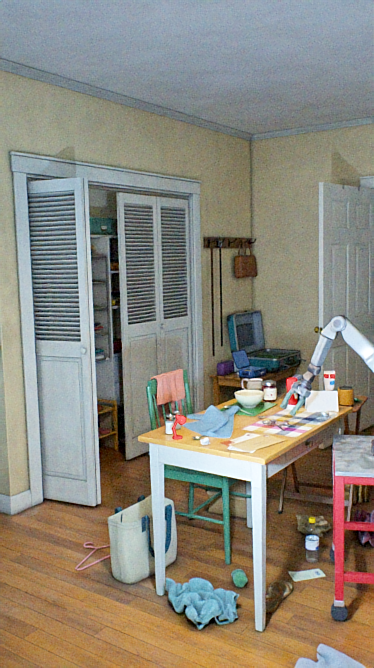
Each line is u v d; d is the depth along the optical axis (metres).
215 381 5.470
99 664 2.357
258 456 2.421
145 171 4.676
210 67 3.779
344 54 3.594
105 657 2.397
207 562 3.124
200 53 3.515
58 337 3.805
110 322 4.929
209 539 3.379
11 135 3.652
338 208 4.829
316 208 5.647
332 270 4.824
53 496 3.957
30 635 2.550
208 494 3.731
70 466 3.879
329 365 4.863
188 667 2.327
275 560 3.128
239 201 5.827
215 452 2.515
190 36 3.241
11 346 3.721
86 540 3.402
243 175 5.865
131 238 4.652
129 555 2.904
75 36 3.201
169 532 3.034
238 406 3.210
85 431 3.796
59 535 3.472
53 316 4.008
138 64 3.687
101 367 5.036
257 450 2.496
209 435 2.703
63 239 3.728
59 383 3.842
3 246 3.641
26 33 3.142
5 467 3.768
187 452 2.647
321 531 3.377
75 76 3.897
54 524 3.619
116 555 2.942
